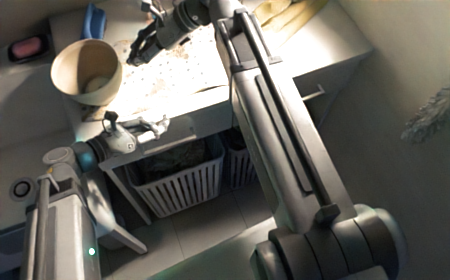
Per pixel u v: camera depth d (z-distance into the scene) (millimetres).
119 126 797
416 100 904
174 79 934
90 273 484
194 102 904
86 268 476
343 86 1146
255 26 581
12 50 1014
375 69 1019
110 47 841
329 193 433
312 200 429
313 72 965
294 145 437
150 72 946
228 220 1697
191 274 550
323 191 404
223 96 913
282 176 444
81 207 575
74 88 879
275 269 393
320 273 385
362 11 987
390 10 883
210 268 554
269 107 491
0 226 1131
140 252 1579
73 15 1045
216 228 1679
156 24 721
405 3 828
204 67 932
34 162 1237
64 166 678
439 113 763
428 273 1095
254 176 1690
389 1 876
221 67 953
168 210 1633
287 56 976
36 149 1261
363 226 407
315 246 395
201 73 923
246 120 503
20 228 811
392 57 935
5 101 1089
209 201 1741
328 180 442
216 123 1031
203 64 936
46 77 1076
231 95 573
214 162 1322
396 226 418
